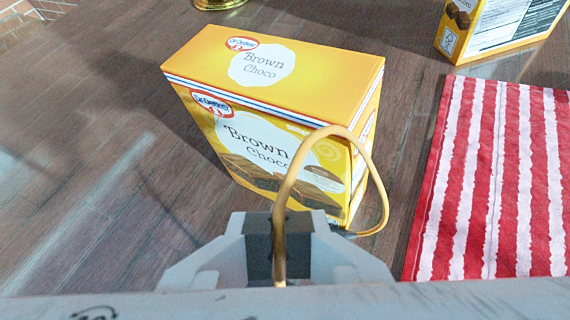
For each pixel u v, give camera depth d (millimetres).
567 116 328
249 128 208
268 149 221
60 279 310
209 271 67
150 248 315
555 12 379
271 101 165
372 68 167
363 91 157
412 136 350
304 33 520
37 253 334
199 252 75
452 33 395
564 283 53
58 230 348
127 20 666
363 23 510
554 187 283
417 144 342
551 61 387
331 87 163
